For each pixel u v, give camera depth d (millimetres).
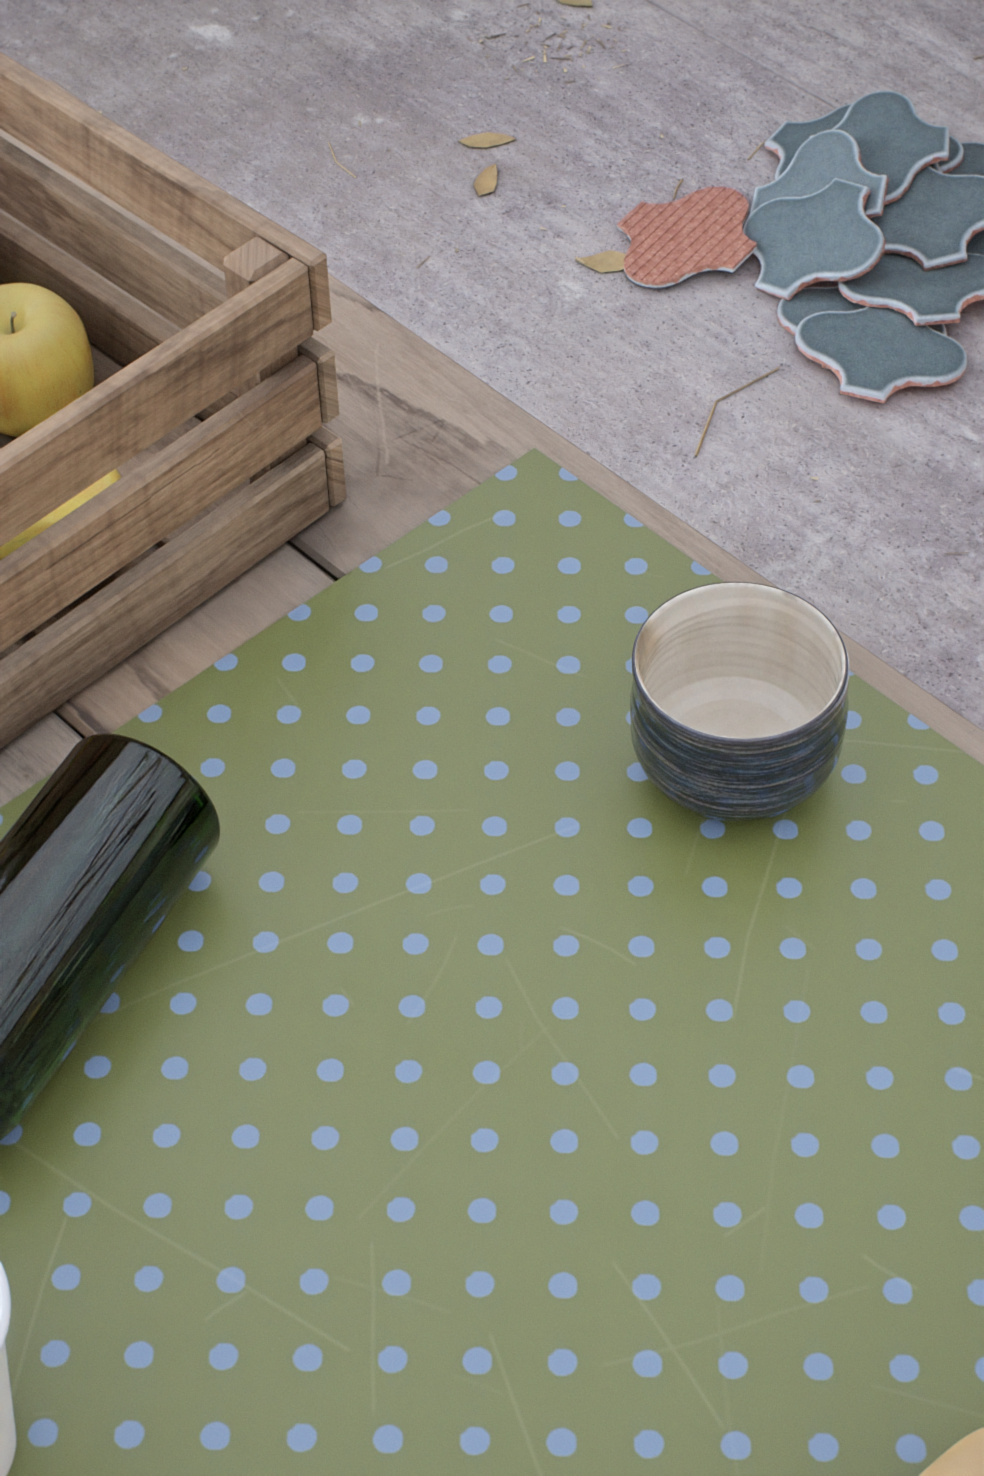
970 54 2913
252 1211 1076
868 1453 1002
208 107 2874
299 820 1212
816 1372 1025
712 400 2546
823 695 1211
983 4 2976
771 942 1161
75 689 1259
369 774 1229
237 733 1247
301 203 2760
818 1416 1012
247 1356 1033
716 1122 1100
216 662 1278
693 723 1230
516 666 1273
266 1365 1031
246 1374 1028
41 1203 1081
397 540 1331
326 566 1326
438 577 1313
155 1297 1051
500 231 2723
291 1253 1063
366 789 1223
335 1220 1073
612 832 1204
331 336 1439
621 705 1255
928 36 2937
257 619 1300
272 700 1261
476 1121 1103
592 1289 1050
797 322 2606
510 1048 1127
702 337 2608
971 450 2493
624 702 1256
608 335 2612
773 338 2605
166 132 2846
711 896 1179
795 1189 1079
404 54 2933
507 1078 1117
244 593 1312
